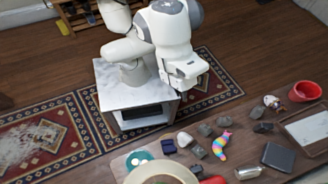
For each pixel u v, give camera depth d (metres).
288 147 1.115
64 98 2.043
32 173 1.770
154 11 0.514
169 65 0.582
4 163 1.799
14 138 1.881
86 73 2.169
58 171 1.777
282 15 2.552
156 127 1.944
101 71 1.420
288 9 2.592
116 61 1.066
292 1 2.645
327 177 0.970
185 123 1.972
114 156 1.836
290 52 2.336
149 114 1.776
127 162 1.044
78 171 1.784
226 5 2.606
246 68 2.240
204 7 2.587
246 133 1.139
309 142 1.121
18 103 2.019
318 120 1.171
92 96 2.058
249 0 2.645
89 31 2.393
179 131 1.133
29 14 2.324
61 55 2.251
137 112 1.739
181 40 0.542
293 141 1.104
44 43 2.307
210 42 2.373
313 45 2.379
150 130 1.931
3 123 1.934
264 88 2.146
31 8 2.282
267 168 0.970
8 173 1.769
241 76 2.199
